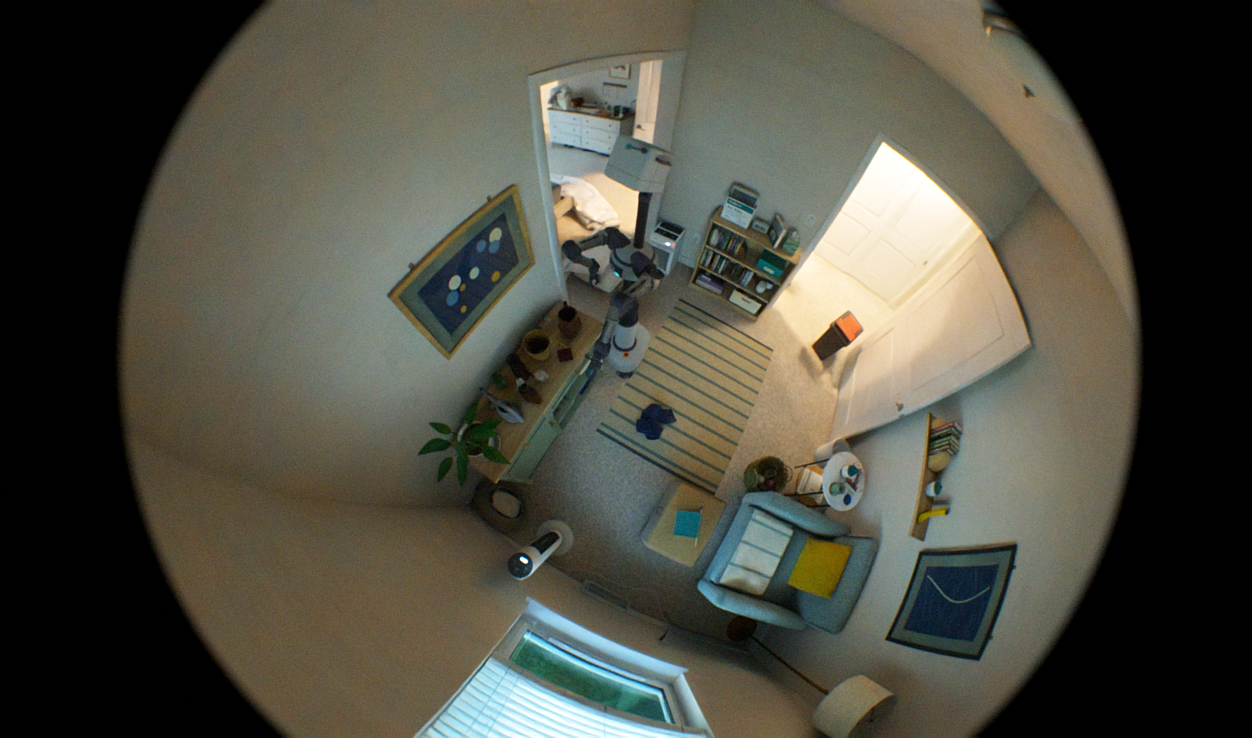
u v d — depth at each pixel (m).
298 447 0.517
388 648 0.326
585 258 1.546
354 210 0.475
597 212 3.187
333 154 0.330
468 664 0.470
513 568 1.053
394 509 1.065
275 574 0.200
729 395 2.471
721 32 1.038
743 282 2.533
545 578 1.543
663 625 1.592
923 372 1.400
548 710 0.438
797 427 2.382
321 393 0.584
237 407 0.277
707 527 1.648
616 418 2.328
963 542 0.593
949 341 1.199
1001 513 0.442
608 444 2.241
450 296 0.979
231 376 0.252
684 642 1.402
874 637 0.712
